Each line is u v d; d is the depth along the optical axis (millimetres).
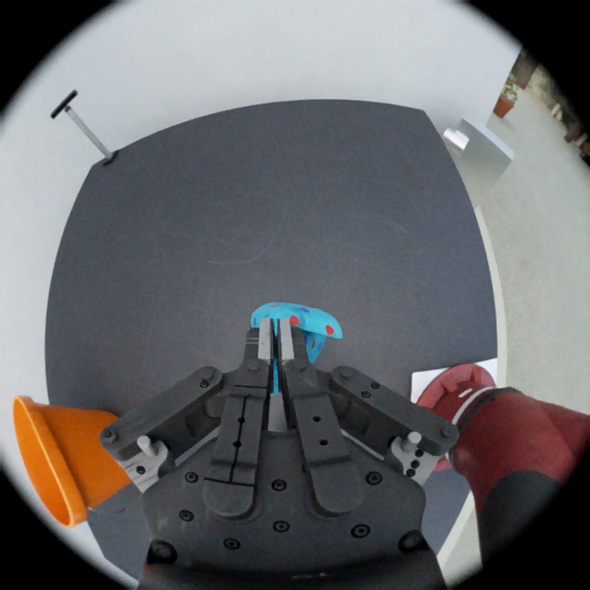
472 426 187
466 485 258
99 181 602
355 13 352
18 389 328
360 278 404
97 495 164
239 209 467
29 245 474
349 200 443
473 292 368
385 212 428
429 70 568
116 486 232
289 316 140
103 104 632
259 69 718
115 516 297
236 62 659
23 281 450
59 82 277
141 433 57
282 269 424
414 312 377
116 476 244
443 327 363
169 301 438
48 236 592
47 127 362
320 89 845
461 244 394
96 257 503
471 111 713
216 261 444
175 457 70
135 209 518
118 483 242
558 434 57
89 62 311
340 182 456
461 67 450
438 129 956
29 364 435
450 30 269
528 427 95
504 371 888
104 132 796
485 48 260
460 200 416
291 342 113
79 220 568
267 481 50
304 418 66
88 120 623
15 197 329
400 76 673
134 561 219
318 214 443
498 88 437
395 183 442
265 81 795
